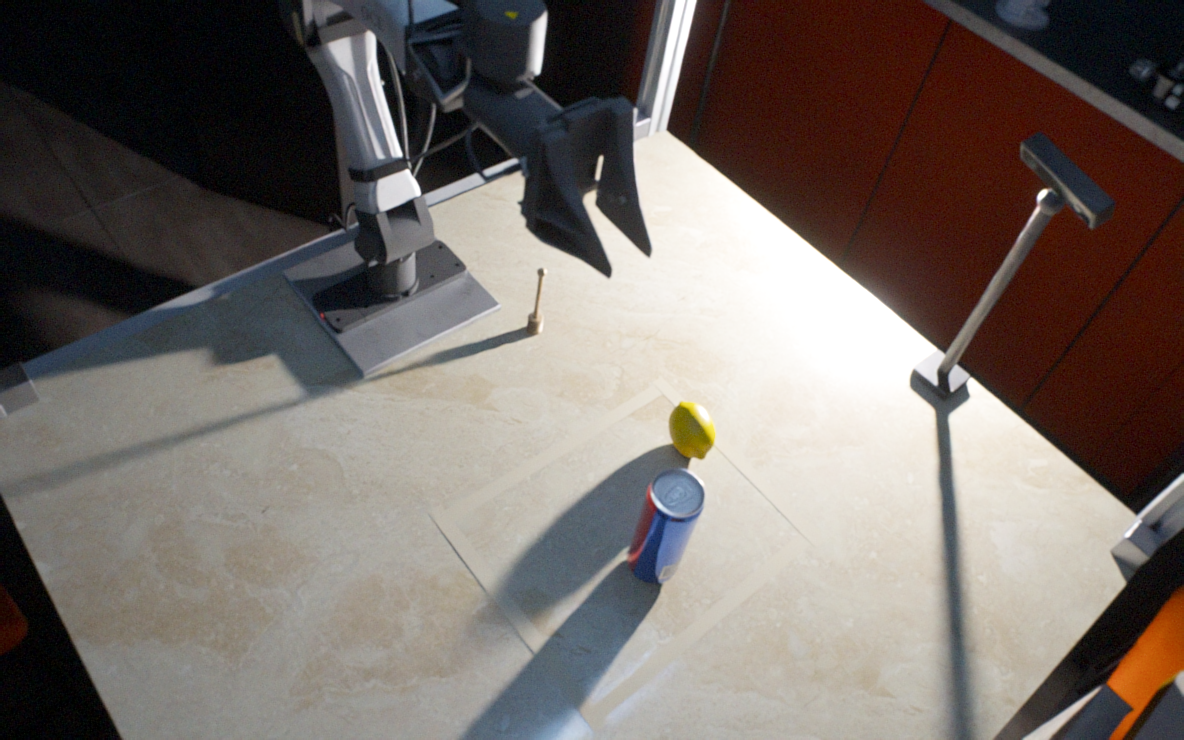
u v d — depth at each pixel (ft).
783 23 7.472
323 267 3.963
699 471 3.586
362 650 2.974
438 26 2.745
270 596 3.048
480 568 3.212
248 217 8.137
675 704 2.992
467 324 3.883
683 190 4.654
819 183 7.958
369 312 3.791
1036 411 7.263
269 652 2.929
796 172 8.104
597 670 3.033
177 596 3.004
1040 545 3.562
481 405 3.655
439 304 3.911
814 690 3.079
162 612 2.962
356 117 3.316
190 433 3.404
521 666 3.010
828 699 3.064
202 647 2.909
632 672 3.044
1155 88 4.963
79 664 5.521
